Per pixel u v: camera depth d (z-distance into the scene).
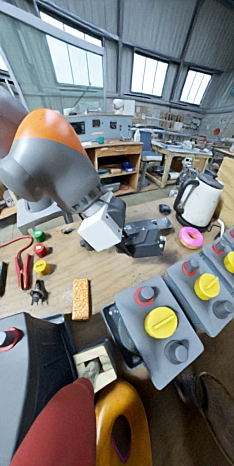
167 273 0.196
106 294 0.355
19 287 0.333
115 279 0.387
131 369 0.205
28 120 0.148
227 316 0.136
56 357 0.182
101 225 0.229
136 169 2.020
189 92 5.347
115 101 1.442
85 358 0.170
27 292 0.343
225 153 3.114
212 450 0.172
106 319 0.285
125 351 0.249
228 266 0.188
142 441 0.154
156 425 0.179
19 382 0.111
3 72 3.091
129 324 0.145
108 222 0.237
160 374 0.104
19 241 0.478
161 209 0.587
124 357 0.237
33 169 0.165
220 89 5.653
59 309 0.320
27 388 0.109
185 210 0.517
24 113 0.209
